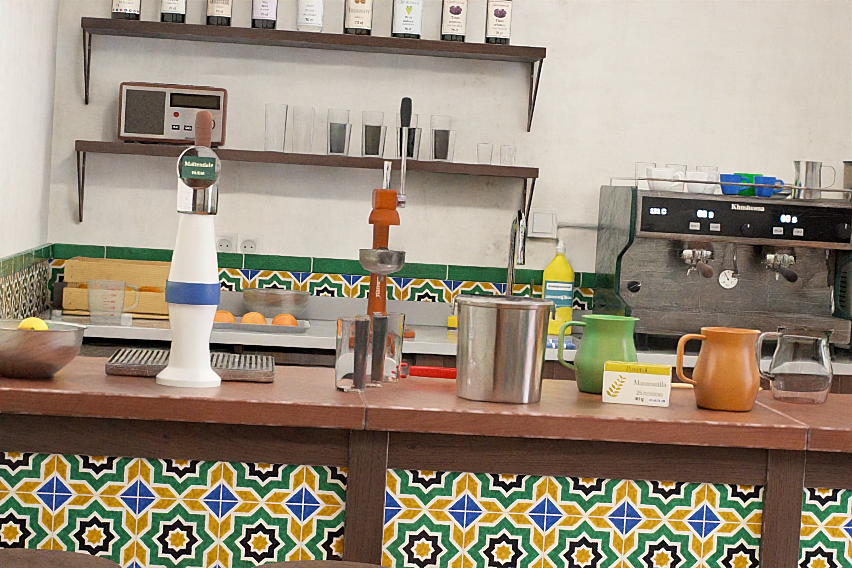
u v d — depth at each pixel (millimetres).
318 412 3244
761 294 5163
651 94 5489
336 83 5404
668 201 4956
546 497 3353
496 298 3558
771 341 5524
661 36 5482
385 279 5137
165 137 5160
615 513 3366
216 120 5170
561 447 3338
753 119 5521
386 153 5428
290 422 3241
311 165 5411
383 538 3330
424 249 5454
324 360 4873
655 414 3365
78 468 3274
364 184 5428
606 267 5247
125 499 3284
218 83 5373
